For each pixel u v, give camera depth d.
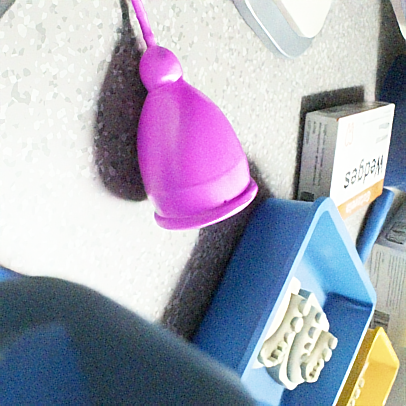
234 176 0.185
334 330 0.413
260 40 0.256
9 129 0.154
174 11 0.200
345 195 0.338
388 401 0.695
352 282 0.375
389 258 0.506
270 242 0.268
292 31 0.264
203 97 0.185
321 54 0.315
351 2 0.335
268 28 0.244
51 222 0.177
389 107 0.374
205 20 0.217
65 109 0.170
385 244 0.506
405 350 0.718
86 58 0.172
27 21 0.150
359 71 0.373
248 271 0.267
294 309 0.319
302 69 0.299
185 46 0.211
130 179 0.204
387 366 0.597
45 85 0.161
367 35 0.371
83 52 0.170
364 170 0.359
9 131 0.154
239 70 0.247
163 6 0.195
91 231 0.194
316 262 0.363
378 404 0.584
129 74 0.190
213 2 0.219
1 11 0.057
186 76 0.216
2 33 0.144
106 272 0.206
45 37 0.156
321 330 0.395
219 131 0.182
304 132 0.318
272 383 0.372
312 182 0.323
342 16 0.328
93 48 0.173
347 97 0.366
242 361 0.238
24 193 0.165
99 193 0.192
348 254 0.322
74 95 0.172
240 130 0.261
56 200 0.176
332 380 0.396
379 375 0.599
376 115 0.353
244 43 0.245
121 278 0.214
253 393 0.348
